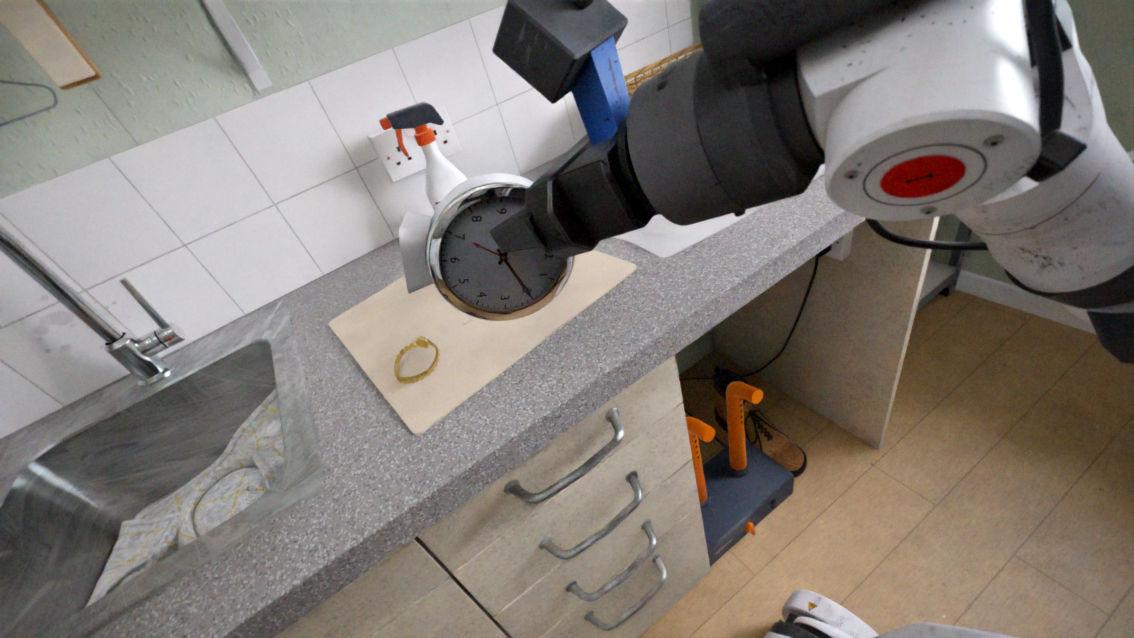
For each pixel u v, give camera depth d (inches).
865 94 6.94
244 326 32.36
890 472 48.03
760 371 60.55
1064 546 39.68
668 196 10.16
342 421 22.02
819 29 7.17
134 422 29.00
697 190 9.73
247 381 31.34
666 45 42.30
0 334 27.62
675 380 25.33
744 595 43.28
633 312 22.31
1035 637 35.98
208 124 28.45
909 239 13.18
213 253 31.34
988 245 11.20
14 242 24.29
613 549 29.64
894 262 37.59
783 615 38.20
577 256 27.35
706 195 9.77
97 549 27.62
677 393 25.96
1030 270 10.74
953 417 50.57
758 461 48.77
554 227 11.63
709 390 62.08
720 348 65.63
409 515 17.41
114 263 28.93
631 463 26.54
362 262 35.44
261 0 27.52
